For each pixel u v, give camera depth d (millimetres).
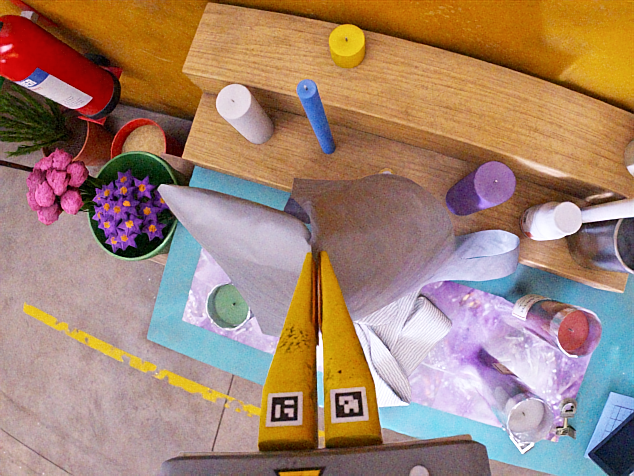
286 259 224
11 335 1627
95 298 1557
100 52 905
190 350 672
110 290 1547
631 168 431
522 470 1308
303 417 125
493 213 539
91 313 1559
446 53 474
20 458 1620
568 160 451
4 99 1066
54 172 614
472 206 450
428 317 591
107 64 956
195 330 671
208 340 667
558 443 581
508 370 508
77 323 1569
